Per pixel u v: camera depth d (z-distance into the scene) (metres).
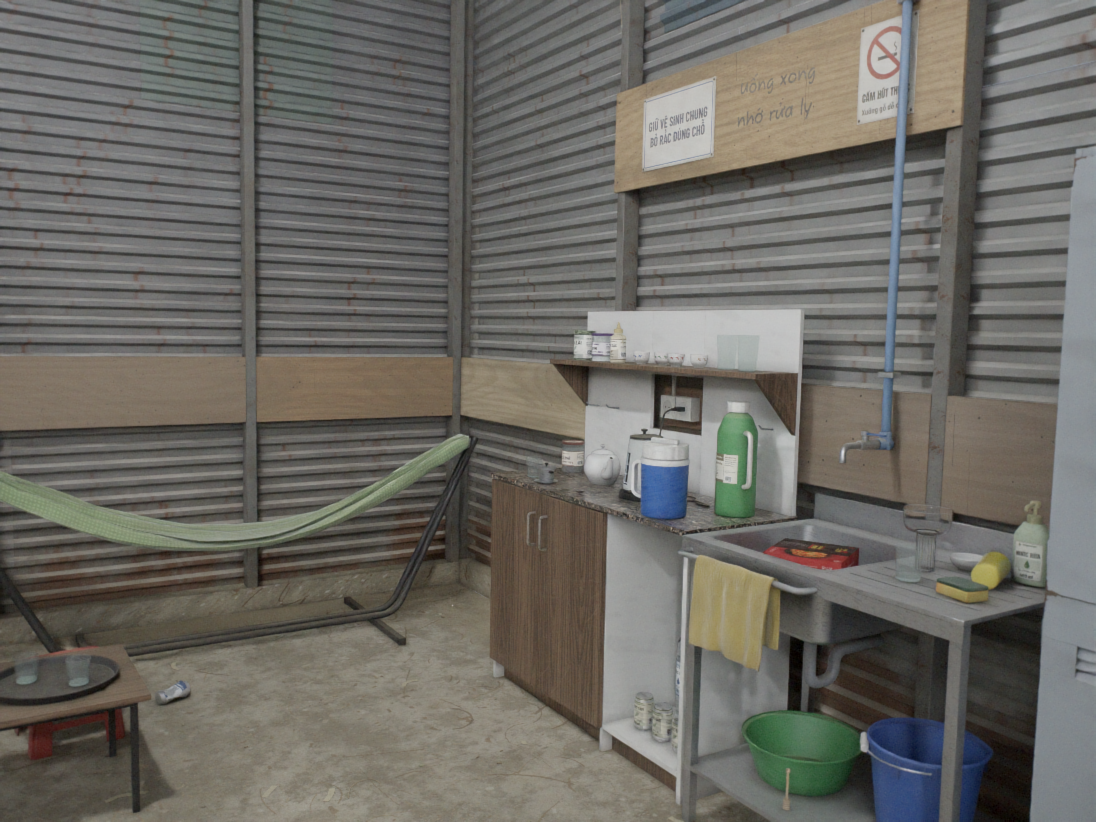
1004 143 2.513
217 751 3.120
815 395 2.975
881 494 2.768
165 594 4.495
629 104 3.745
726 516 2.943
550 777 2.985
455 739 3.247
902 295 2.803
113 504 4.355
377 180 4.898
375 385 4.890
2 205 4.014
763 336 3.062
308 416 4.717
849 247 2.966
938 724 2.410
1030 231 2.459
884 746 2.408
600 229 4.140
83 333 4.241
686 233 3.642
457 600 4.904
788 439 2.981
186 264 4.447
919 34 2.597
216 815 2.714
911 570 2.322
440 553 5.276
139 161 4.281
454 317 5.097
